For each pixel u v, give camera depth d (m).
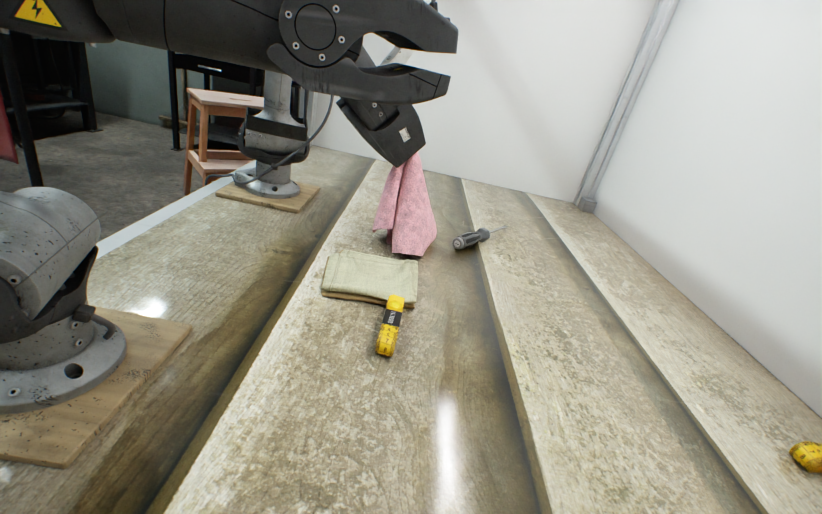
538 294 0.637
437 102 1.145
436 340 0.472
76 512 0.242
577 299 0.651
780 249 0.595
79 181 2.207
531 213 1.052
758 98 0.690
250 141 0.694
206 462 0.286
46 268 0.256
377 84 0.259
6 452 0.256
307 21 0.229
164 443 0.292
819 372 0.510
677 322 0.654
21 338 0.257
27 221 0.262
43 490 0.249
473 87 1.124
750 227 0.653
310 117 1.138
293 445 0.312
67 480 0.256
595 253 0.874
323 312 0.474
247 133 0.687
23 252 0.244
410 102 0.276
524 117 1.155
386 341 0.417
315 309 0.476
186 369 0.356
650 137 0.984
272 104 0.685
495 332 0.514
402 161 0.597
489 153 1.205
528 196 1.214
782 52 0.661
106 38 0.230
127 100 3.467
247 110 0.696
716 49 0.818
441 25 0.260
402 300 0.488
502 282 0.648
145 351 0.353
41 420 0.279
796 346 0.544
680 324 0.649
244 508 0.264
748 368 0.569
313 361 0.398
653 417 0.432
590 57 1.079
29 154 1.389
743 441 0.428
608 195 1.128
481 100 1.138
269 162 0.724
